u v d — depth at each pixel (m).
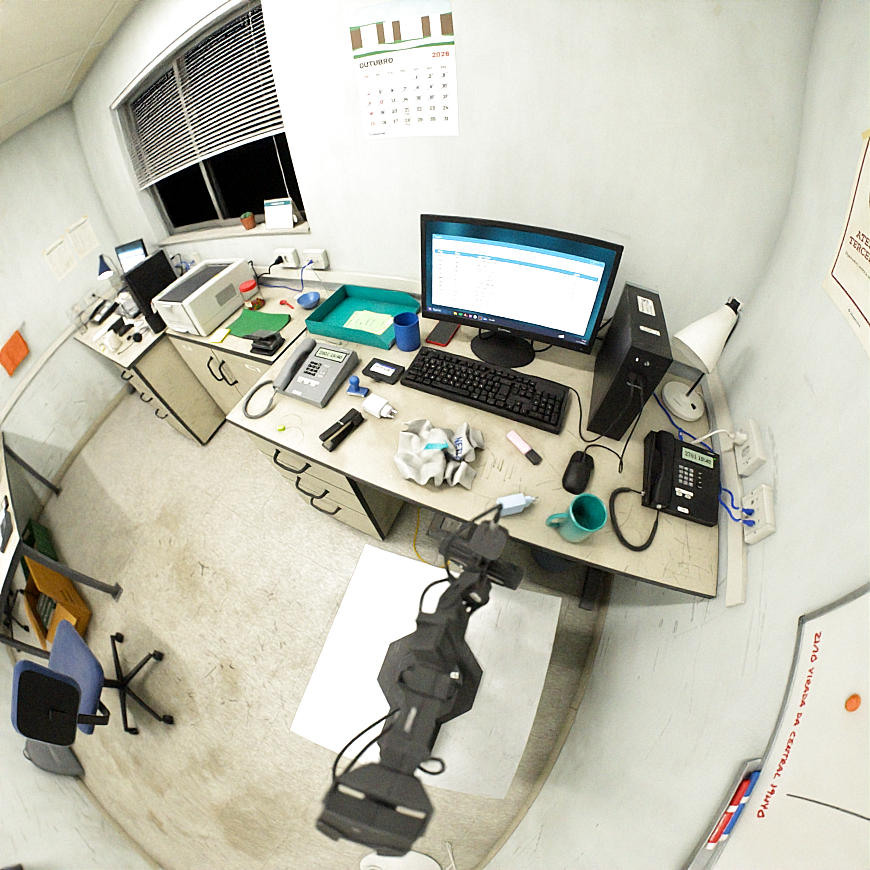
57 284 1.312
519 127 0.589
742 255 0.523
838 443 0.238
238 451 1.730
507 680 0.527
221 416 1.823
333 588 1.258
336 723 0.490
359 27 0.441
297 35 0.471
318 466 0.885
